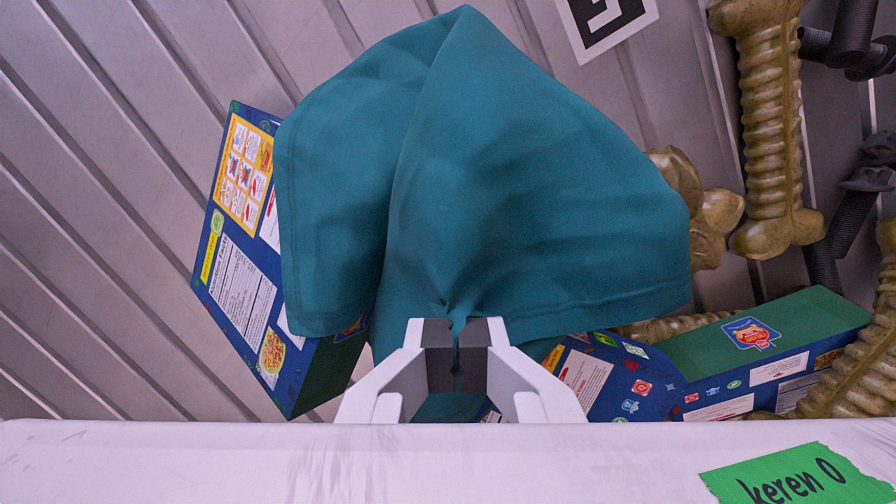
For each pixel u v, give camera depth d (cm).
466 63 10.1
